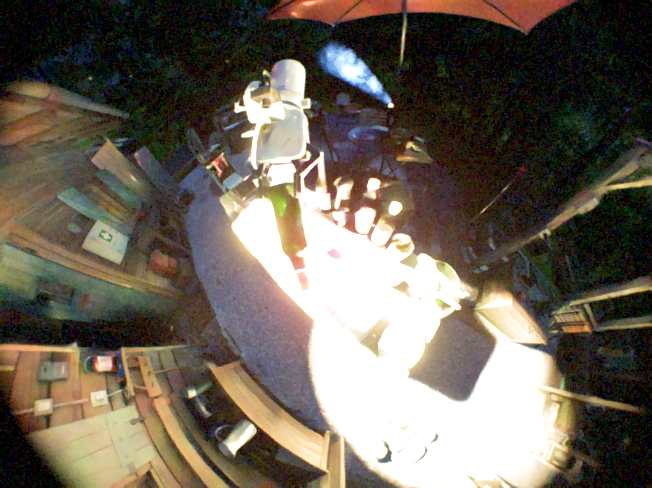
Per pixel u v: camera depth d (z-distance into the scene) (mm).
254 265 1386
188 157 2965
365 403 668
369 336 416
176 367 390
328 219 676
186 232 1765
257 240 621
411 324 402
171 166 2640
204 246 1579
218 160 1502
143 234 723
